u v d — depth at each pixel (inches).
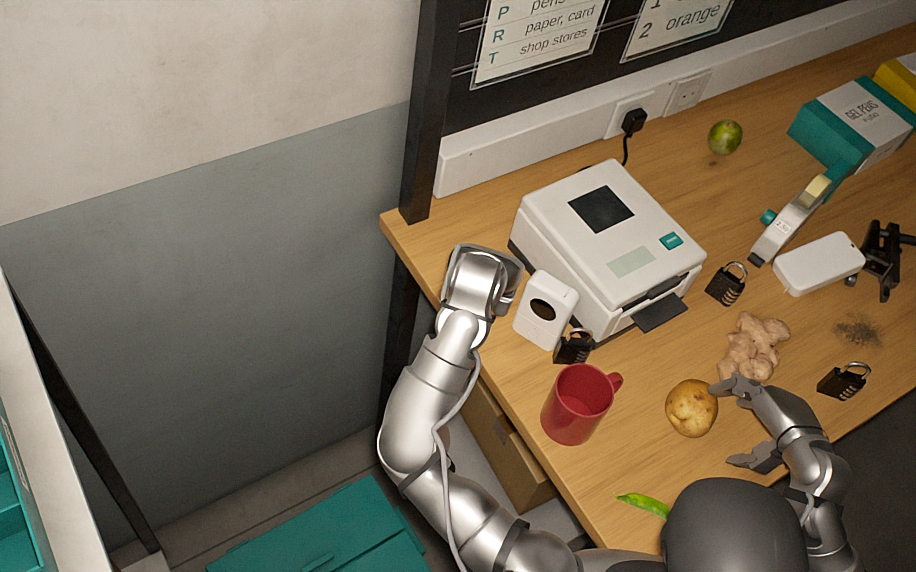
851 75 67.19
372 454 79.08
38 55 31.37
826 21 60.49
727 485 26.14
